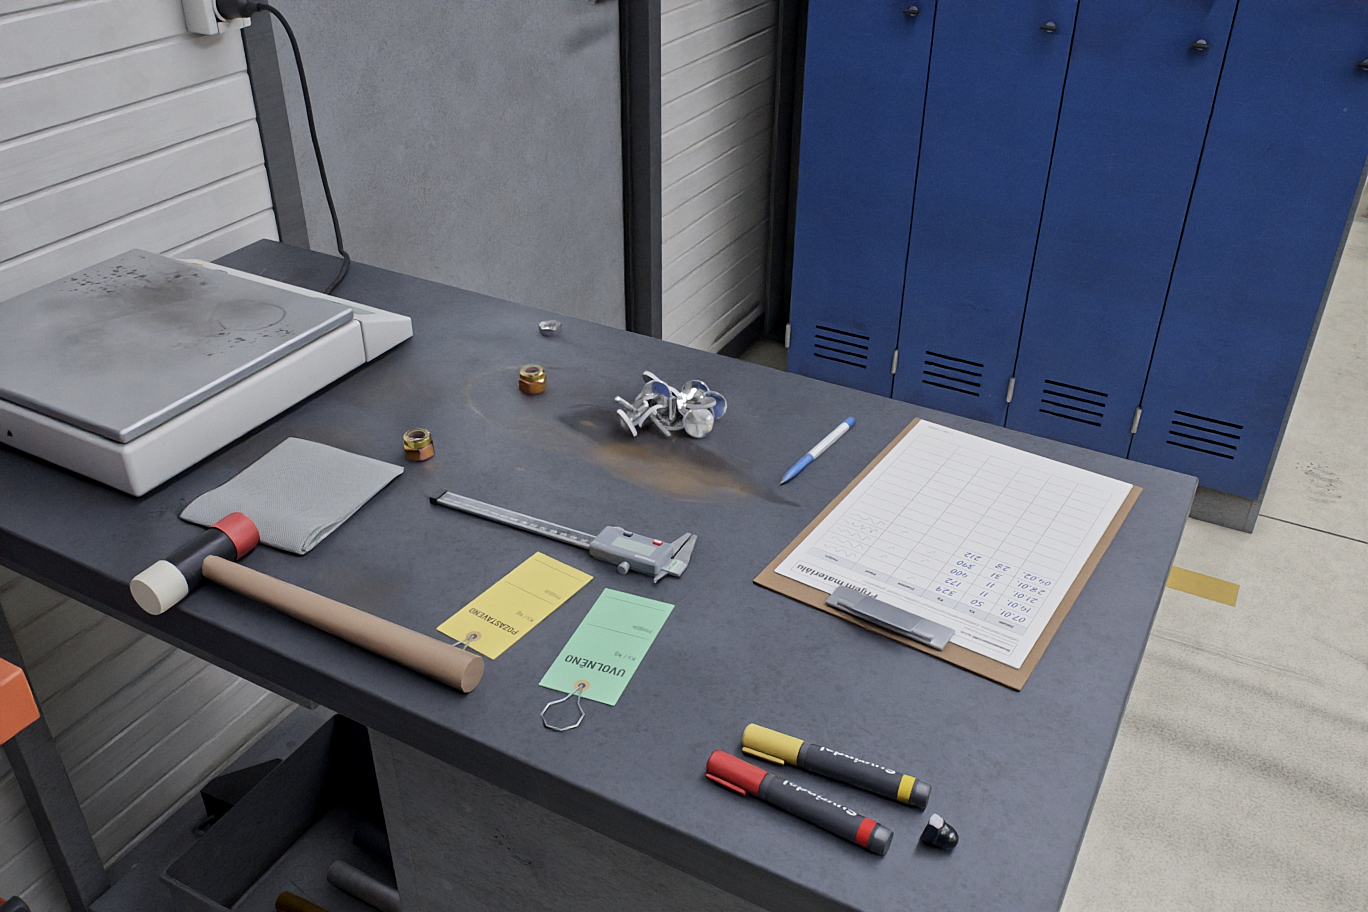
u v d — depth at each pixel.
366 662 0.883
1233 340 2.369
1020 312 2.561
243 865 1.508
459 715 0.837
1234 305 2.336
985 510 1.051
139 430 1.032
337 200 1.825
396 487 1.082
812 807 0.750
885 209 2.600
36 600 1.471
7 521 1.031
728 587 0.962
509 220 2.238
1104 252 2.412
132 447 1.027
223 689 1.809
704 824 0.757
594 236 2.525
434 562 0.987
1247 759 2.011
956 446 1.142
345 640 0.892
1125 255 2.394
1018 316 2.567
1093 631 0.920
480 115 2.079
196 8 1.420
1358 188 2.154
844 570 0.976
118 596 0.976
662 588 0.961
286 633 0.910
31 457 1.119
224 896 1.490
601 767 0.797
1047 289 2.507
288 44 1.660
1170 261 2.356
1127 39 2.204
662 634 0.913
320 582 0.963
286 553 0.996
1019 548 1.003
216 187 1.549
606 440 1.154
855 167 2.588
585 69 2.329
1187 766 1.997
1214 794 1.945
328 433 1.161
